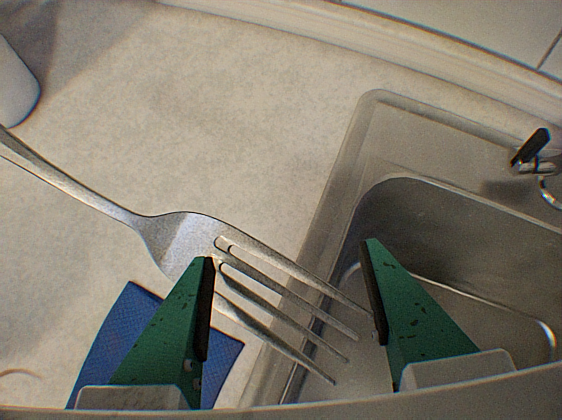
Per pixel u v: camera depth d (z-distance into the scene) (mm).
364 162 383
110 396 81
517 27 329
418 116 397
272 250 128
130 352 95
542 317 552
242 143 397
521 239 396
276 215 373
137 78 429
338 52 428
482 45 368
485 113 399
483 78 383
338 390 545
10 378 333
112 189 388
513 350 548
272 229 369
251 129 402
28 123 419
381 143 389
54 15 472
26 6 484
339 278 564
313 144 394
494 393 53
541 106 377
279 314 121
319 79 417
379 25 383
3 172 401
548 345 546
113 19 461
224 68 427
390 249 552
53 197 388
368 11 393
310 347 450
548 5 292
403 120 396
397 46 394
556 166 328
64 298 356
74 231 376
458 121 392
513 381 54
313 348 542
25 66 399
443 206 404
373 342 564
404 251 540
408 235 493
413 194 407
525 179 372
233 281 131
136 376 88
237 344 337
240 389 327
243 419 55
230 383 329
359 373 551
